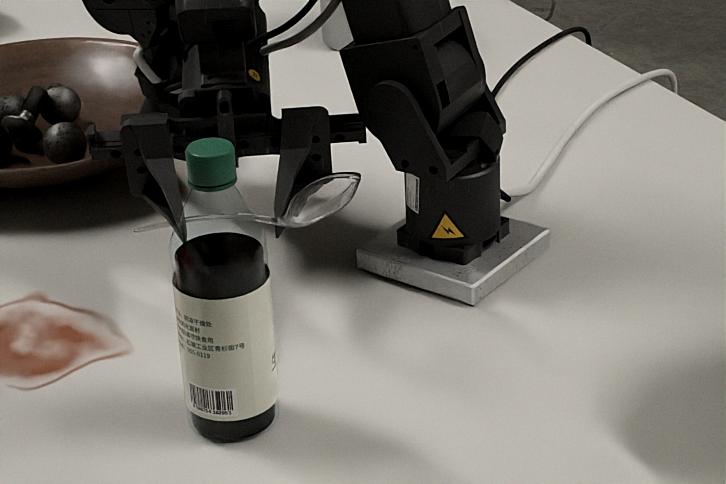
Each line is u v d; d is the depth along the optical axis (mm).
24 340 1087
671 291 1107
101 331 1093
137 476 955
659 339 1057
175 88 1165
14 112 1321
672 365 1031
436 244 1119
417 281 1120
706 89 3224
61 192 1267
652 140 1304
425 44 1061
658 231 1178
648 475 937
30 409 1018
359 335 1076
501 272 1117
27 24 1570
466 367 1039
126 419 1005
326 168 1114
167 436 988
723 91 3213
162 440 985
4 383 1044
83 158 1295
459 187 1098
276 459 964
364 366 1044
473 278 1102
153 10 1149
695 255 1147
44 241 1202
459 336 1070
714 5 3597
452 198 1101
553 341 1060
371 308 1104
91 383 1040
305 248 1177
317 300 1115
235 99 1104
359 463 958
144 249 1185
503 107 1368
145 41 1164
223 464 962
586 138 1312
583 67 1431
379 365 1045
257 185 1264
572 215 1204
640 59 3362
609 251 1156
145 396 1025
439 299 1110
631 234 1176
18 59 1399
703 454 952
